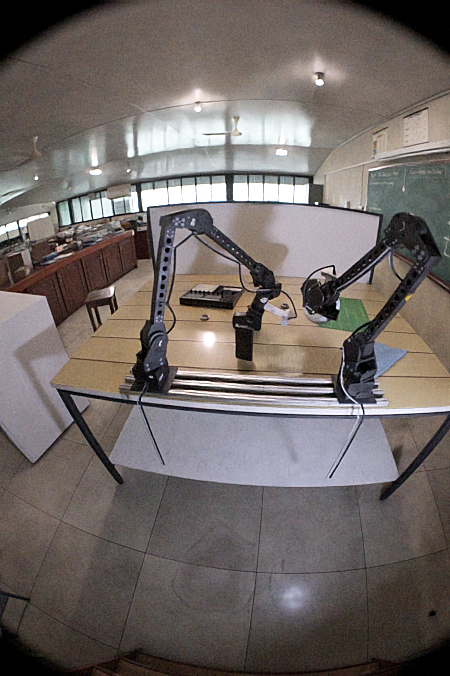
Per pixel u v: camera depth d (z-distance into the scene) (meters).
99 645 0.527
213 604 0.807
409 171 2.119
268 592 0.854
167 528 1.157
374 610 0.664
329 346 1.044
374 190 3.215
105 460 1.204
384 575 0.815
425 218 2.025
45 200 8.541
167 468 1.262
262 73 1.642
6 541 0.863
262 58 1.327
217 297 1.400
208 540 1.108
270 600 0.816
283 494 1.330
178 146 5.390
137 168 7.046
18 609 0.534
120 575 0.892
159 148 5.349
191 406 0.811
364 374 0.695
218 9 0.631
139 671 0.356
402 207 2.476
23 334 1.256
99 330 1.204
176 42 1.014
